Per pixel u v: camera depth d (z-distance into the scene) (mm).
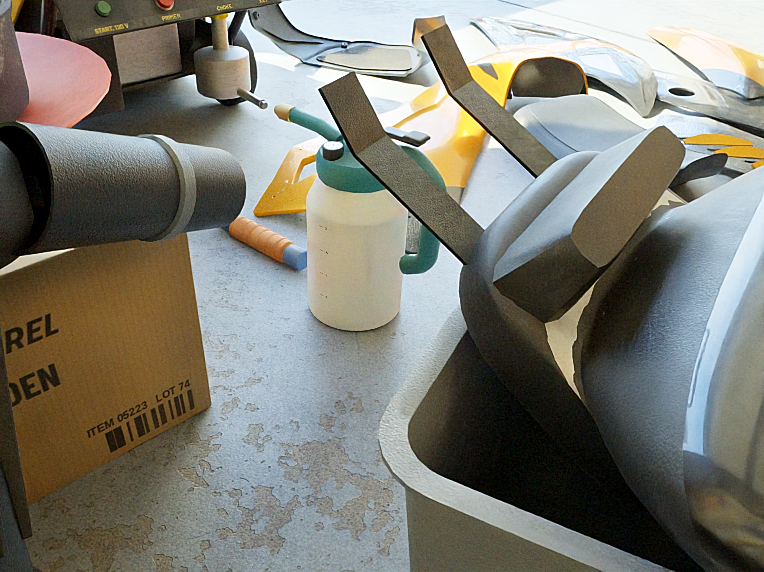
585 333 359
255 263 996
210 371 804
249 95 1278
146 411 692
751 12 2651
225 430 730
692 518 240
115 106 1139
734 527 229
